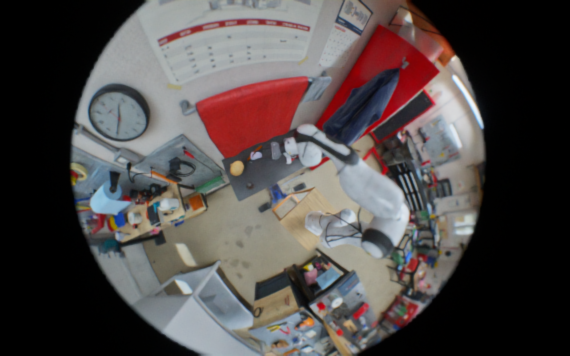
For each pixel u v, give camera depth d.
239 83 0.391
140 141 0.275
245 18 0.161
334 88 0.739
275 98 0.464
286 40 0.284
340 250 1.466
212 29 0.153
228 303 0.752
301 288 1.148
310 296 0.615
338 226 0.440
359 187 0.228
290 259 1.357
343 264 1.358
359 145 2.379
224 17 0.135
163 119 0.301
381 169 2.247
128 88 0.110
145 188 0.481
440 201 1.011
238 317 0.646
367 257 1.412
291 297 0.673
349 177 0.249
